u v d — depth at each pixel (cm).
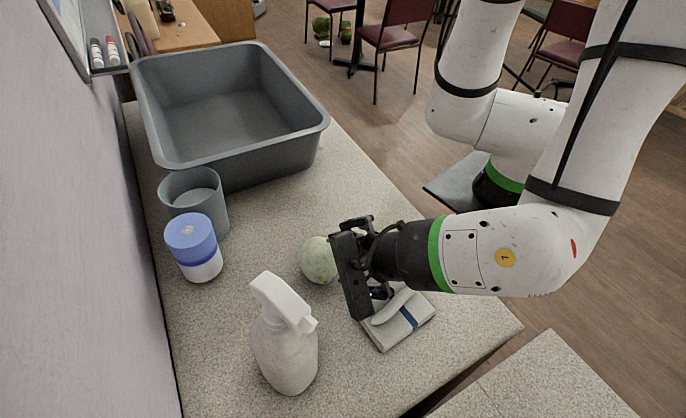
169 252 66.6
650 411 132.2
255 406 49.3
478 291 38.6
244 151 67.5
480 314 60.6
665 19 34.9
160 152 66.1
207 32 158.1
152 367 43.4
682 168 236.4
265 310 38.3
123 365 34.8
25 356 21.4
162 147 68.9
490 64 58.4
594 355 145.0
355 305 45.9
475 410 46.7
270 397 50.1
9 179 26.9
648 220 200.9
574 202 40.9
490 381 49.3
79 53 65.8
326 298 61.3
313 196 79.0
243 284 62.5
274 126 97.3
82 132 51.2
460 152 238.4
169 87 99.7
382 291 53.2
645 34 35.9
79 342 28.0
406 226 46.1
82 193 41.3
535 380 49.7
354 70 310.9
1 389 18.8
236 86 109.1
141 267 55.8
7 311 21.2
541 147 66.0
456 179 87.1
